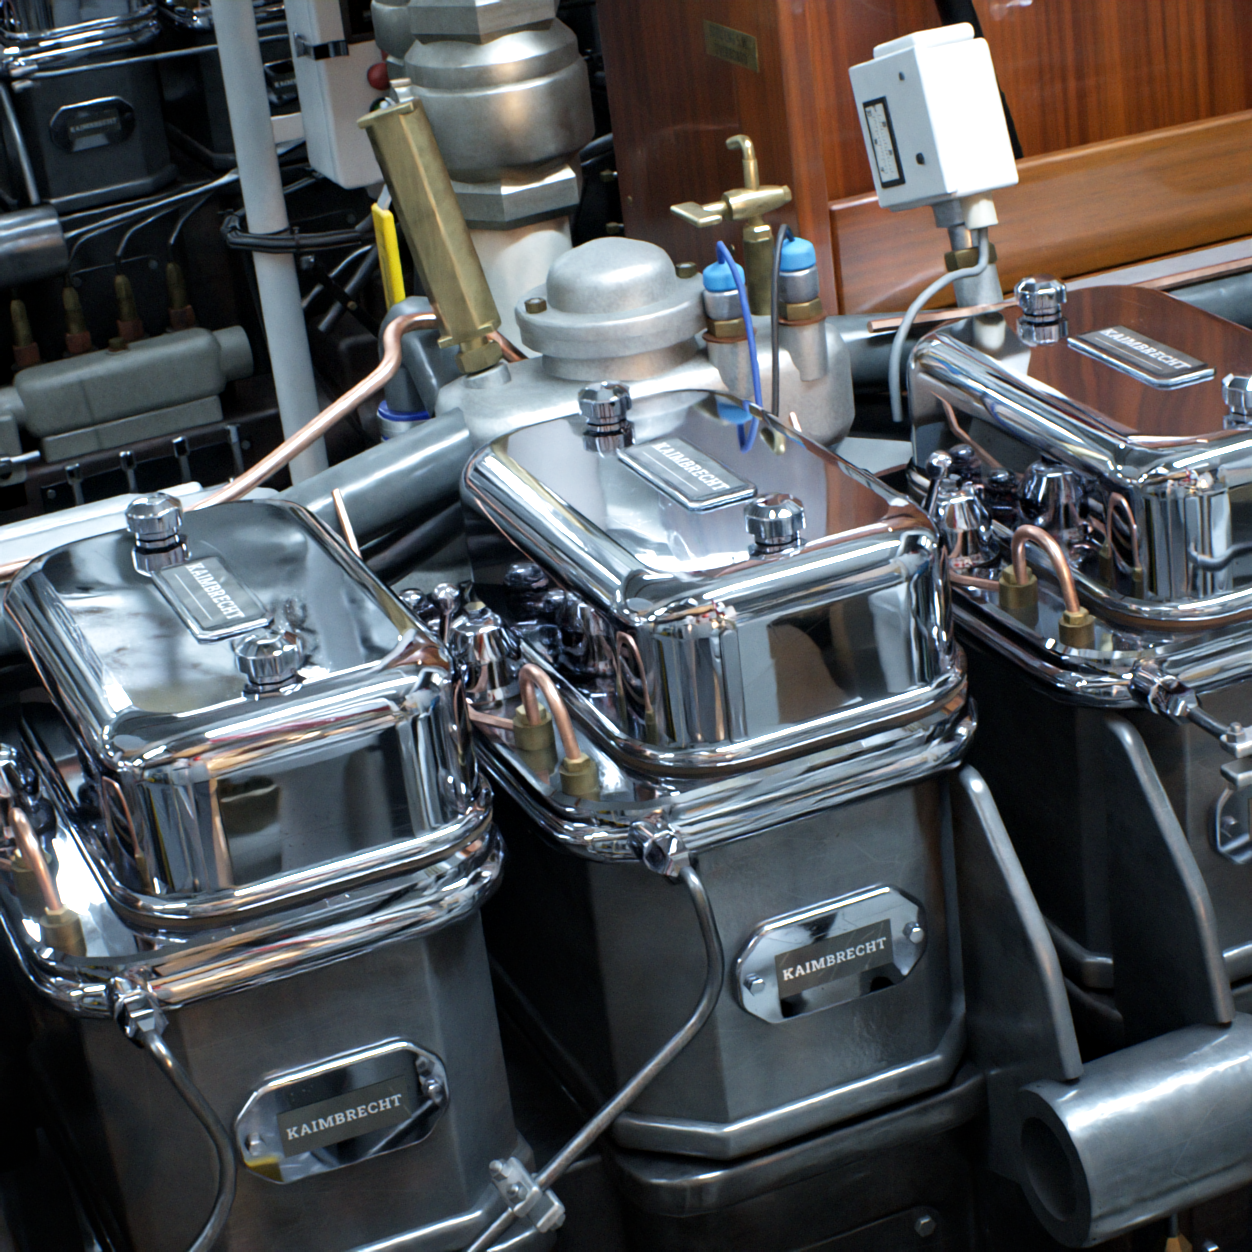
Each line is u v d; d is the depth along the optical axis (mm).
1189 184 1985
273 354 2973
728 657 1314
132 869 1260
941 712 1363
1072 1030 1353
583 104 1939
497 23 1888
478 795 1310
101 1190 1396
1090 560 1451
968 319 1610
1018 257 1951
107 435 3195
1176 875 1382
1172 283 1729
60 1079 1439
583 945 1392
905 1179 1459
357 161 2818
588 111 1950
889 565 1334
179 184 3358
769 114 1874
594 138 3578
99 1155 1355
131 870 1261
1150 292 1619
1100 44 2020
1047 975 1347
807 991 1370
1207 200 1996
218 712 1242
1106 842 1461
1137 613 1423
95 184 3294
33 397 3142
